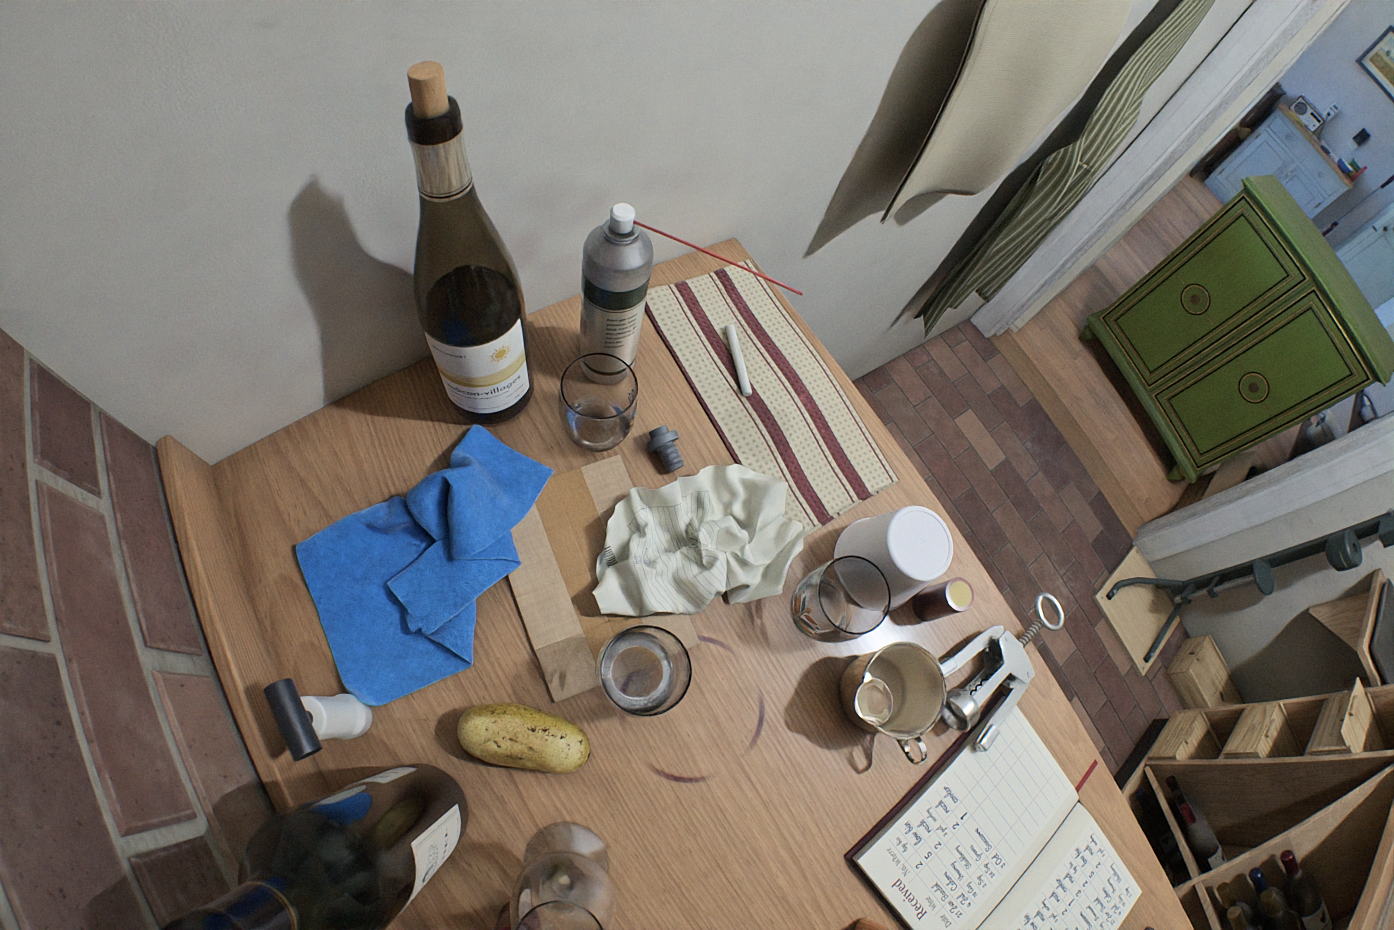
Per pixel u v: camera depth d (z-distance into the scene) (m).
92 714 0.189
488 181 0.387
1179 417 1.722
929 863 0.407
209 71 0.203
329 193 0.314
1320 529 1.100
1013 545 1.607
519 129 0.362
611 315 0.439
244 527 0.425
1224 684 1.450
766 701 0.455
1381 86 1.880
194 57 0.192
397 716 0.397
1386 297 2.291
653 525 0.491
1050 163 0.878
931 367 1.806
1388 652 0.850
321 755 0.373
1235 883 0.763
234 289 0.322
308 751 0.282
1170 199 2.850
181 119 0.212
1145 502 1.789
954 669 0.470
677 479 0.517
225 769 0.274
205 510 0.390
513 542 0.454
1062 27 0.454
